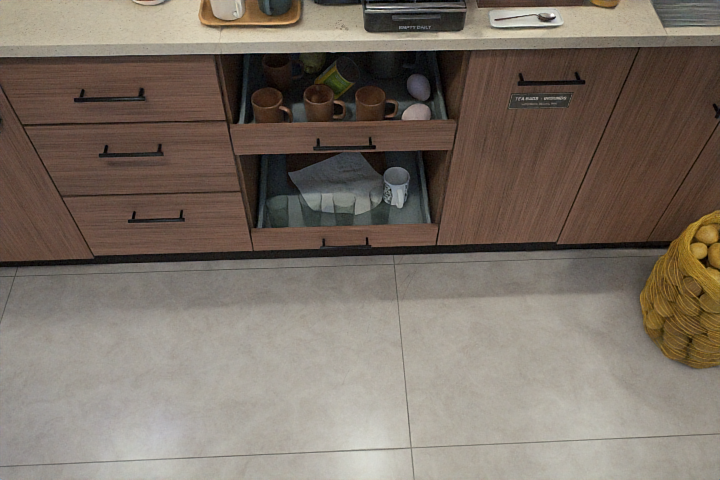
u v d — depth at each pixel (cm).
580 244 216.1
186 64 143.8
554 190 185.2
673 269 177.9
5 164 165.6
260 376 189.3
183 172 171.3
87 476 171.7
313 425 181.1
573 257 216.5
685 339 185.0
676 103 160.8
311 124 161.3
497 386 189.0
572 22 143.3
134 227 188.7
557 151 172.4
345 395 186.4
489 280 210.5
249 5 144.0
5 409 182.0
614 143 171.1
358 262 213.6
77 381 187.3
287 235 195.5
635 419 184.0
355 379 189.4
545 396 187.5
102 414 181.7
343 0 143.3
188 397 185.1
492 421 182.8
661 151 174.5
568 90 155.6
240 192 179.1
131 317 199.9
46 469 172.6
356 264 213.1
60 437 177.7
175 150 164.8
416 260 214.5
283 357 193.0
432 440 179.3
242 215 186.9
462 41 139.7
